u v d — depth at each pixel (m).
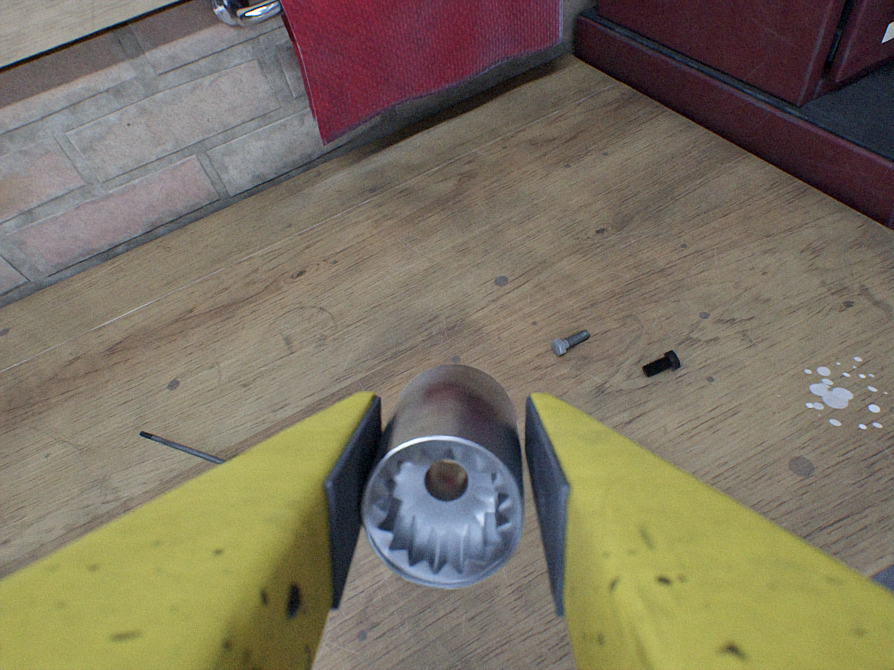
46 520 0.475
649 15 0.650
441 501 0.113
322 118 0.613
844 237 0.505
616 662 0.054
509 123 0.710
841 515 0.368
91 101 0.585
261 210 0.693
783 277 0.490
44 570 0.057
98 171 0.627
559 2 0.662
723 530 0.064
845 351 0.437
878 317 0.450
